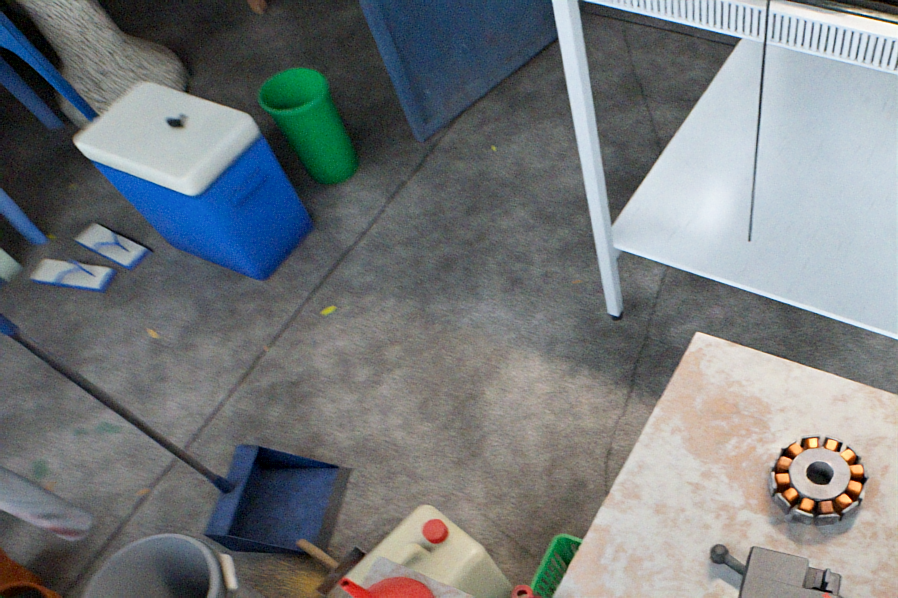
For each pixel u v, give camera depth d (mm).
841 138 1684
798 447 584
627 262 1869
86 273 1938
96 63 2100
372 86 2230
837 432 611
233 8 2448
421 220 1974
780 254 1545
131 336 1857
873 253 1531
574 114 1284
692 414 627
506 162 2053
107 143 1671
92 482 1675
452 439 1670
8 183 2134
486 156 2068
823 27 932
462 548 1239
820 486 566
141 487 1662
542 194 1991
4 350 1861
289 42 2349
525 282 1859
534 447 1649
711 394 634
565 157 2048
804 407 623
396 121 2154
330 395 1742
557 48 2258
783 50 1830
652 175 1667
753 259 1543
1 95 2316
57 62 2374
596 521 589
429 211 1987
